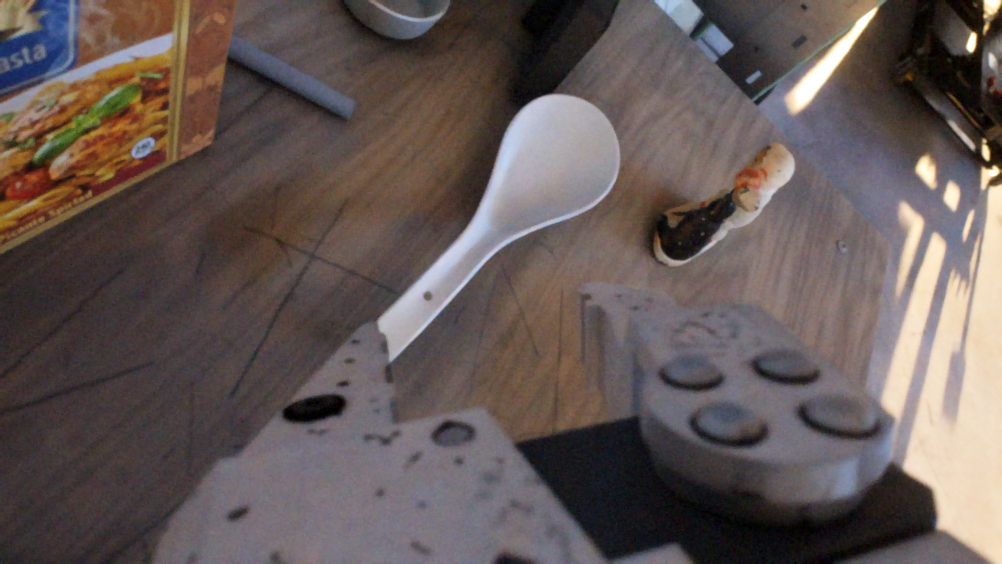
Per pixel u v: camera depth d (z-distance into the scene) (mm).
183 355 186
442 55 285
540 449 65
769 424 54
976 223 2697
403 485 54
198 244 200
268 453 60
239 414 188
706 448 51
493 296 250
